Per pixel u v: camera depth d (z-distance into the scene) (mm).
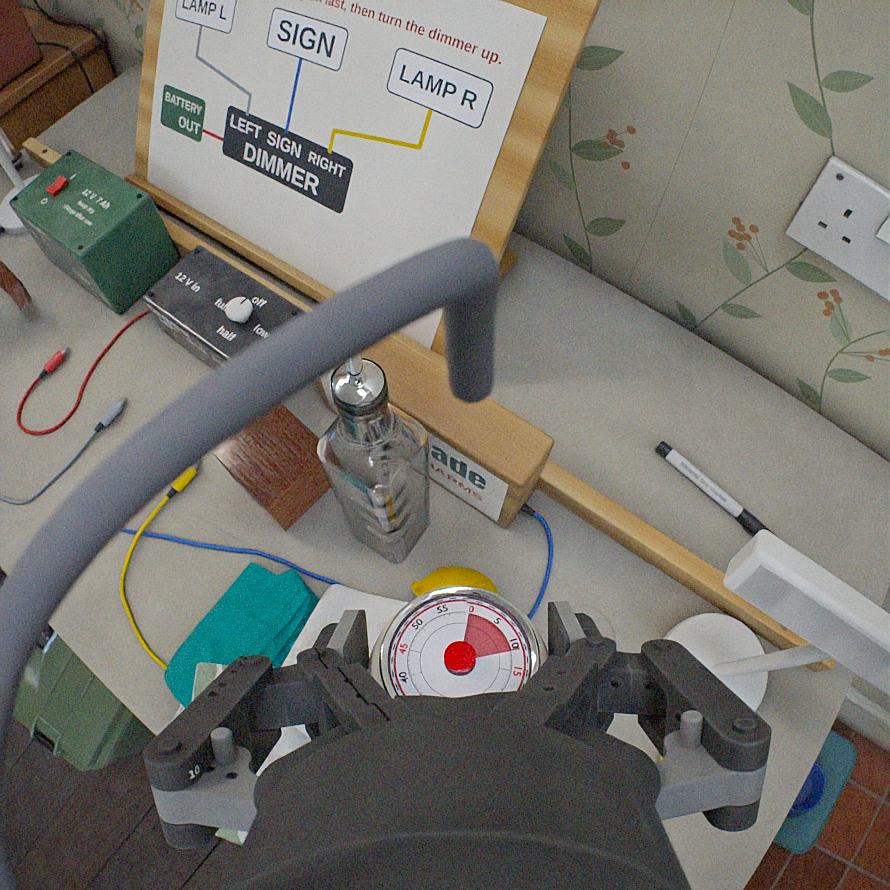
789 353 559
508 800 70
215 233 632
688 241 539
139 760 1088
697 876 403
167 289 553
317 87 501
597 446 559
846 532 524
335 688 142
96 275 552
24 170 725
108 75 896
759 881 987
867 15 287
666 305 622
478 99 437
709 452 558
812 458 556
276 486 471
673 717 142
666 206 524
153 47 573
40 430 559
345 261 576
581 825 67
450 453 460
